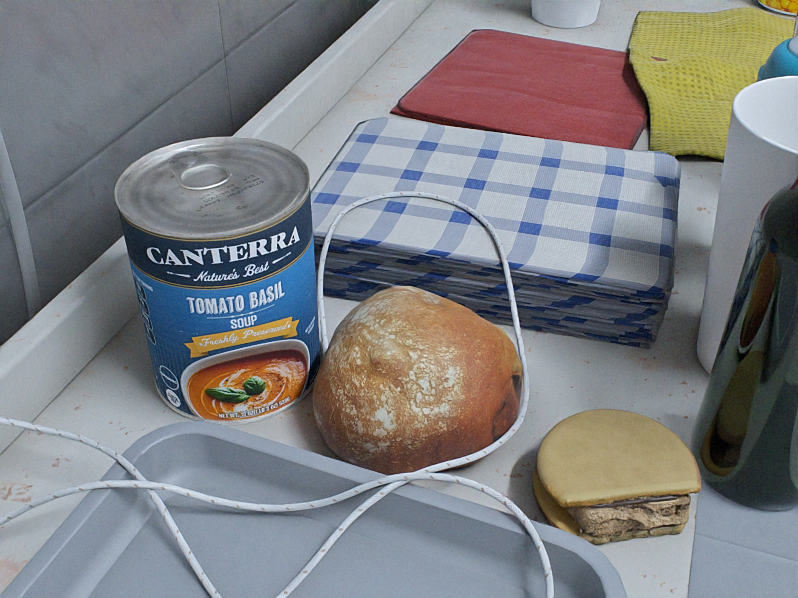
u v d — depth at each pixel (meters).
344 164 0.564
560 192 0.536
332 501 0.380
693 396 0.458
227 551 0.376
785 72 0.448
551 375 0.470
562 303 0.484
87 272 0.473
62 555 0.352
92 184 0.558
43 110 0.502
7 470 0.416
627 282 0.466
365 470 0.383
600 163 0.564
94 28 0.529
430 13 0.899
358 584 0.363
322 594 0.359
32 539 0.385
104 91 0.550
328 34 0.859
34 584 0.340
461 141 0.588
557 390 0.461
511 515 0.364
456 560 0.371
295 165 0.423
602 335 0.491
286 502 0.395
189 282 0.387
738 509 0.400
